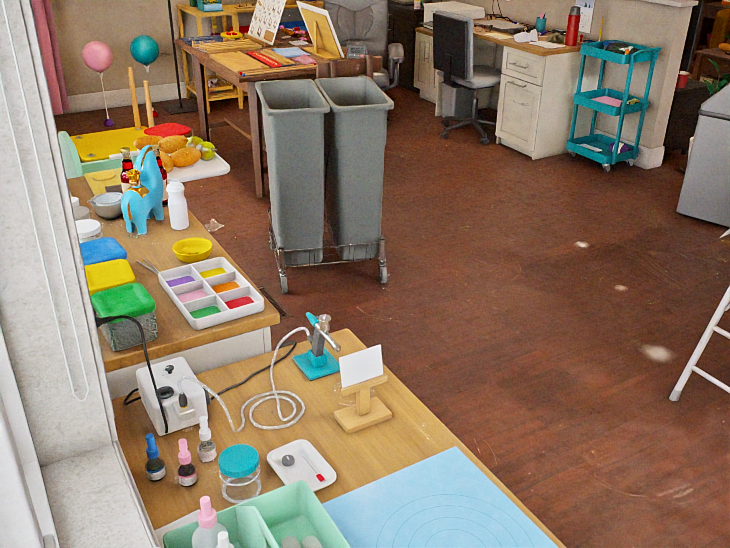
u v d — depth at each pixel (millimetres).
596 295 3436
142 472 1302
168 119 5840
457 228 4076
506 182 4689
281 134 3097
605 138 5132
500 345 3066
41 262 944
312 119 3091
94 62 5381
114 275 1634
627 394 2782
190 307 1657
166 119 5840
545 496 2323
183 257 1836
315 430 1403
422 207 4330
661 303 3375
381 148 3231
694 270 3659
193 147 2867
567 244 3908
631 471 2423
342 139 3170
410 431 1402
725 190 4019
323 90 3308
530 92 4914
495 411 2689
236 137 5453
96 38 5843
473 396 2766
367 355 1384
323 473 1299
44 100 867
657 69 4663
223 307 1651
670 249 3863
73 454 1092
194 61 4897
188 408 1335
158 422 1358
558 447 2522
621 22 4821
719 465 2450
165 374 1427
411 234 4005
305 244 3384
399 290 3466
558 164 4986
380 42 5640
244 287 1713
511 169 4896
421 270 3642
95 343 1037
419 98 6430
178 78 5994
